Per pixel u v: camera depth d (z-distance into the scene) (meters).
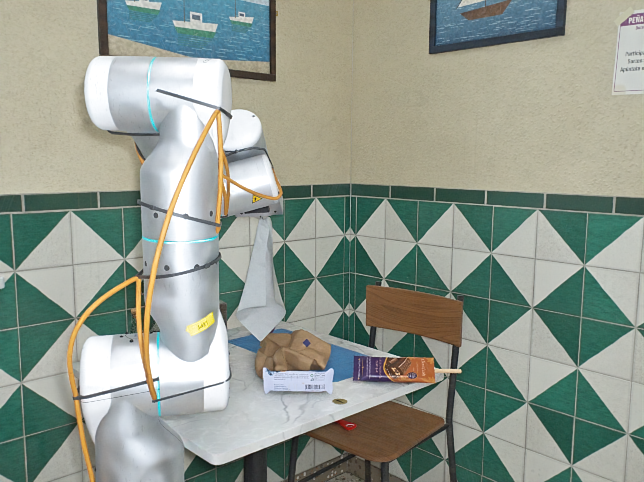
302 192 2.289
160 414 0.897
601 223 1.757
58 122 1.686
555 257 1.864
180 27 1.885
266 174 1.201
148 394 0.868
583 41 1.750
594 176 1.760
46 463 1.764
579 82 1.768
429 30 2.099
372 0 2.290
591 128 1.755
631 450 1.755
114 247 1.829
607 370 1.783
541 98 1.853
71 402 1.793
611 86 1.706
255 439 1.228
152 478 0.886
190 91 0.819
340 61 2.347
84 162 1.744
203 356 0.889
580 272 1.813
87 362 0.858
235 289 2.135
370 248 2.406
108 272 1.824
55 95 1.674
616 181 1.718
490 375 2.066
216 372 0.887
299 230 2.300
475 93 2.012
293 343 1.708
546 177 1.863
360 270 2.456
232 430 1.267
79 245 1.759
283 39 2.159
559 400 1.897
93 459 1.856
